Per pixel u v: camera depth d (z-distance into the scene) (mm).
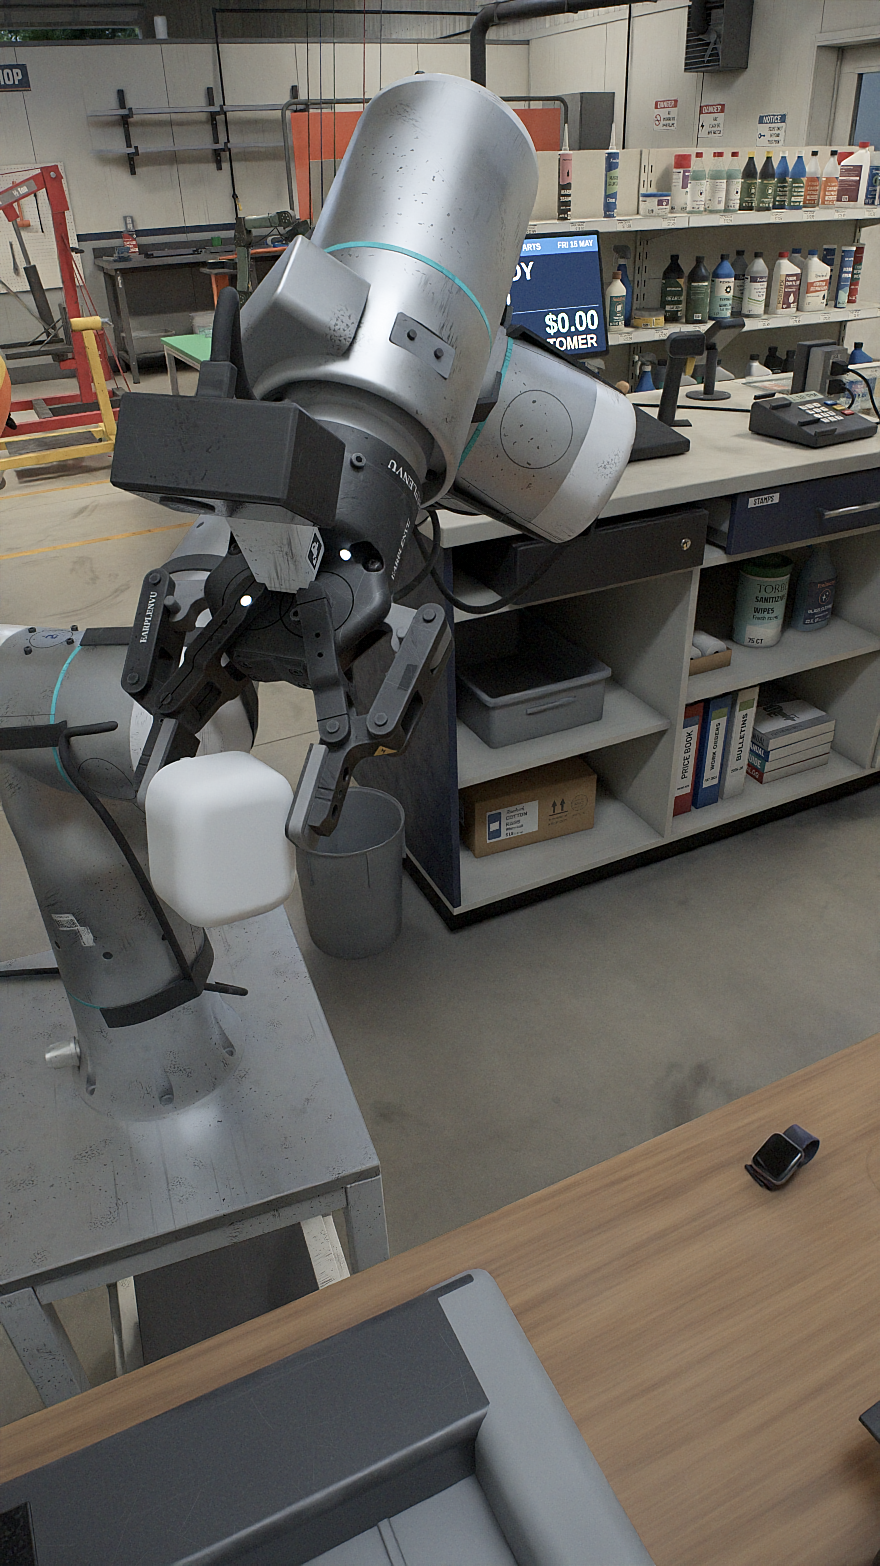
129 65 7512
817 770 2496
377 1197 836
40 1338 780
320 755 381
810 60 6059
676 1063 1863
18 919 2288
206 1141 838
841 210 3780
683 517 1815
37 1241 761
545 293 1998
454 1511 297
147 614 418
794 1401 520
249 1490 277
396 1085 1843
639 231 3755
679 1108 1775
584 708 2103
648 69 7424
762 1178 631
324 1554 288
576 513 584
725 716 2257
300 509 330
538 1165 1685
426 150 438
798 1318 559
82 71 7402
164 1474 281
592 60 7973
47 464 5884
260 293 409
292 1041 932
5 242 7705
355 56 8146
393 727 378
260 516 352
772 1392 525
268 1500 275
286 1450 286
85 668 668
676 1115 1762
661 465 1901
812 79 6086
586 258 2015
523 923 2220
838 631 2372
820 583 2312
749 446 2005
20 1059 922
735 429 2130
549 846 2264
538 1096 1810
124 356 8148
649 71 7420
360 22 11494
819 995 1997
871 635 2347
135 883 755
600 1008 1991
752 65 6527
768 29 6325
